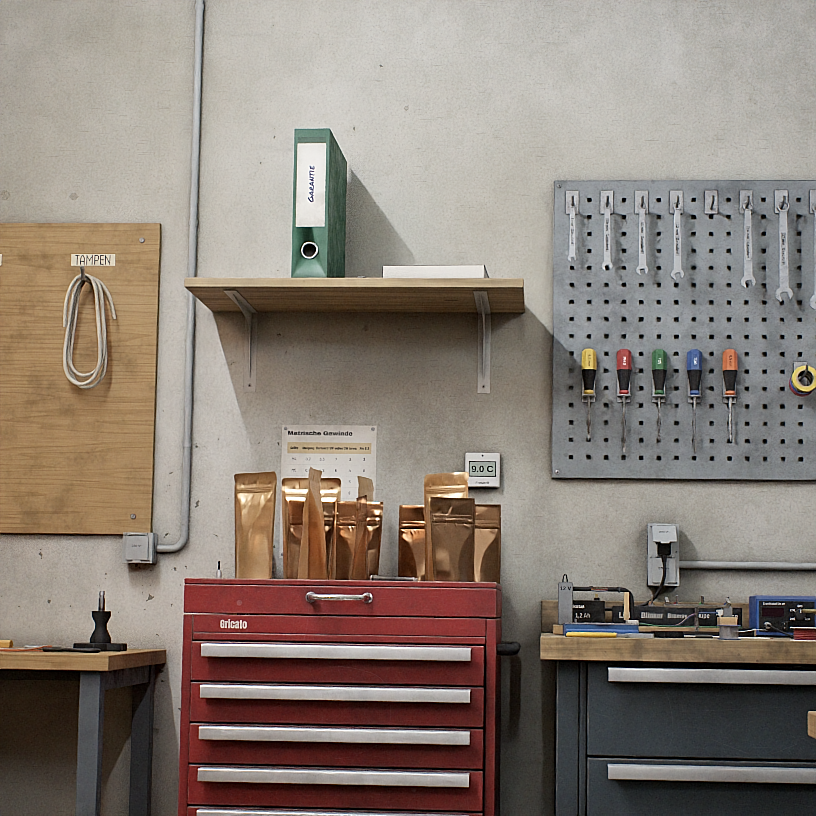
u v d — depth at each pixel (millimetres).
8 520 4059
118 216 4133
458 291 3782
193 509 4045
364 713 3497
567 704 3299
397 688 3477
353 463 4030
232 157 4129
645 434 3976
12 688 4030
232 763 3506
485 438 4014
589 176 4063
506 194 4072
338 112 4122
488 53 4111
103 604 3794
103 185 4144
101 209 4138
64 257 4117
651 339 3998
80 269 4014
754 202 4015
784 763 3242
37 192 4153
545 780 3922
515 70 4102
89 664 3485
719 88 4063
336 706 3502
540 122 4085
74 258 4115
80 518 4048
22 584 4055
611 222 4033
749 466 3951
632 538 3966
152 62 4168
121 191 4139
